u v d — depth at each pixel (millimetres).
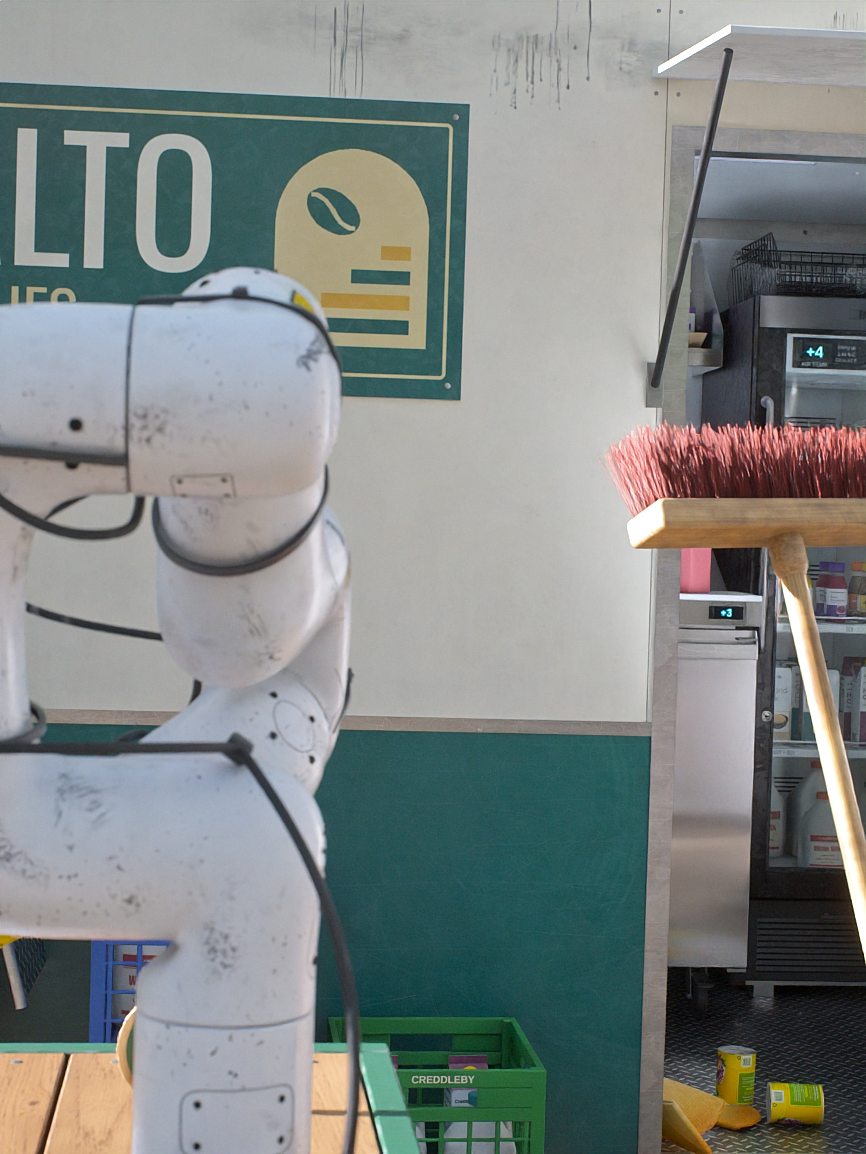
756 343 4641
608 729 3422
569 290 3397
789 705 4816
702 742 4396
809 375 4795
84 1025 3369
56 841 814
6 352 771
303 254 3353
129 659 3358
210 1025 821
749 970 4704
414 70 3366
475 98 3375
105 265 3328
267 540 896
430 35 3366
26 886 814
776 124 3417
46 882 814
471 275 3384
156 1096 831
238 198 3341
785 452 1852
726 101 3409
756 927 4702
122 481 791
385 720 3392
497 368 3392
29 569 3341
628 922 3437
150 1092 834
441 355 3376
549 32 3382
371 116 3355
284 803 838
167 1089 828
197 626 910
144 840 817
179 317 790
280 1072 833
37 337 774
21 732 824
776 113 3416
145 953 3167
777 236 5272
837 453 1874
